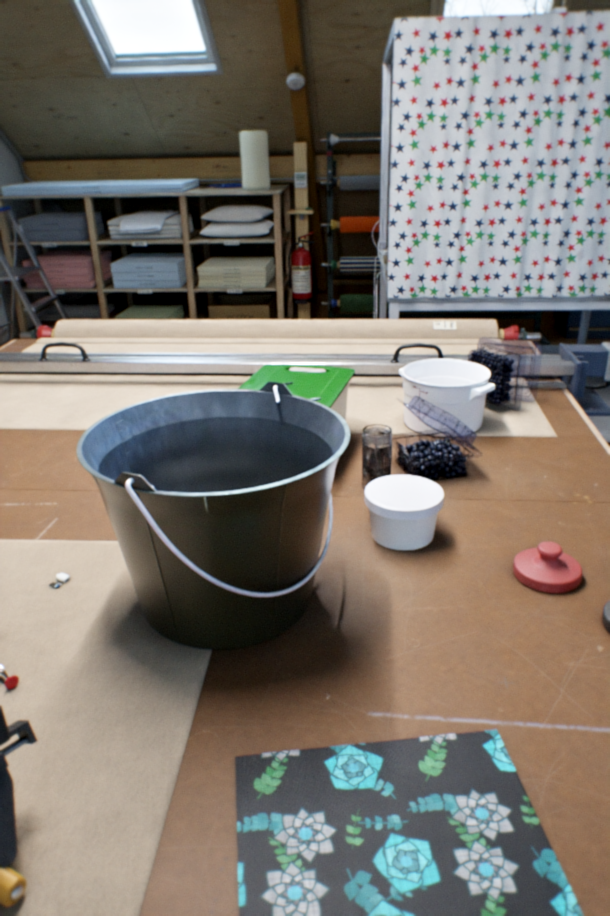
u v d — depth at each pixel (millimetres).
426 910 561
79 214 5324
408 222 2783
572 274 2834
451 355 1770
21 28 4341
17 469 1333
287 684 798
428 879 584
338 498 1200
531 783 671
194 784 678
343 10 4125
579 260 2804
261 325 2257
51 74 4717
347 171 5434
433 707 761
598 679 794
